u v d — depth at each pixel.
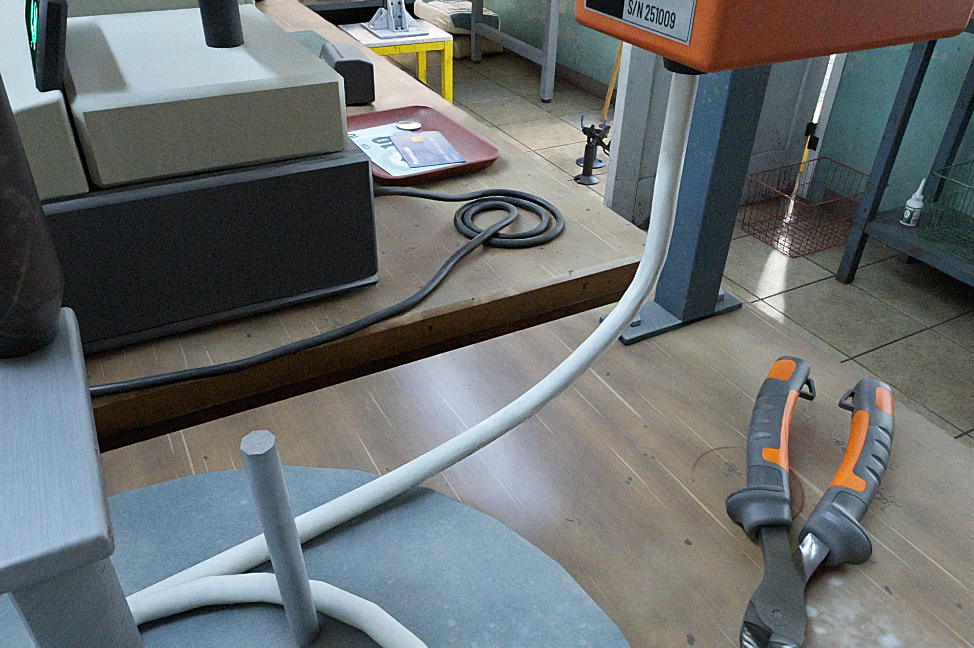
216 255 0.454
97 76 0.424
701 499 0.373
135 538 0.307
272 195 0.451
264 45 0.488
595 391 0.441
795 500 0.374
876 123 2.557
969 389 1.943
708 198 0.446
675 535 0.354
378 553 0.304
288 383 0.478
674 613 0.319
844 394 0.409
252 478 0.216
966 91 2.183
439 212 0.632
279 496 0.222
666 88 2.366
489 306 0.528
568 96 3.876
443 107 0.856
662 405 0.432
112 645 0.153
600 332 0.350
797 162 2.843
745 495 0.348
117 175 0.413
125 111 0.399
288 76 0.435
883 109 2.523
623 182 2.463
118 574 0.292
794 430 0.417
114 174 0.412
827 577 0.336
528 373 0.453
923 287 2.367
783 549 0.333
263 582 0.278
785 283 2.364
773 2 0.240
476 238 0.570
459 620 0.280
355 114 0.780
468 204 0.631
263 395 0.486
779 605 0.310
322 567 0.298
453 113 0.840
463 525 0.317
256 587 0.277
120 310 0.442
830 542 0.329
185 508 0.321
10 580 0.128
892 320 2.204
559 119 3.579
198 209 0.434
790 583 0.319
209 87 0.416
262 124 0.437
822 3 0.250
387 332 0.496
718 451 0.402
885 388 0.404
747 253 2.521
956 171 2.360
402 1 2.909
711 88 0.420
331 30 1.137
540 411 0.425
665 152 0.311
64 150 0.394
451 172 0.680
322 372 0.487
